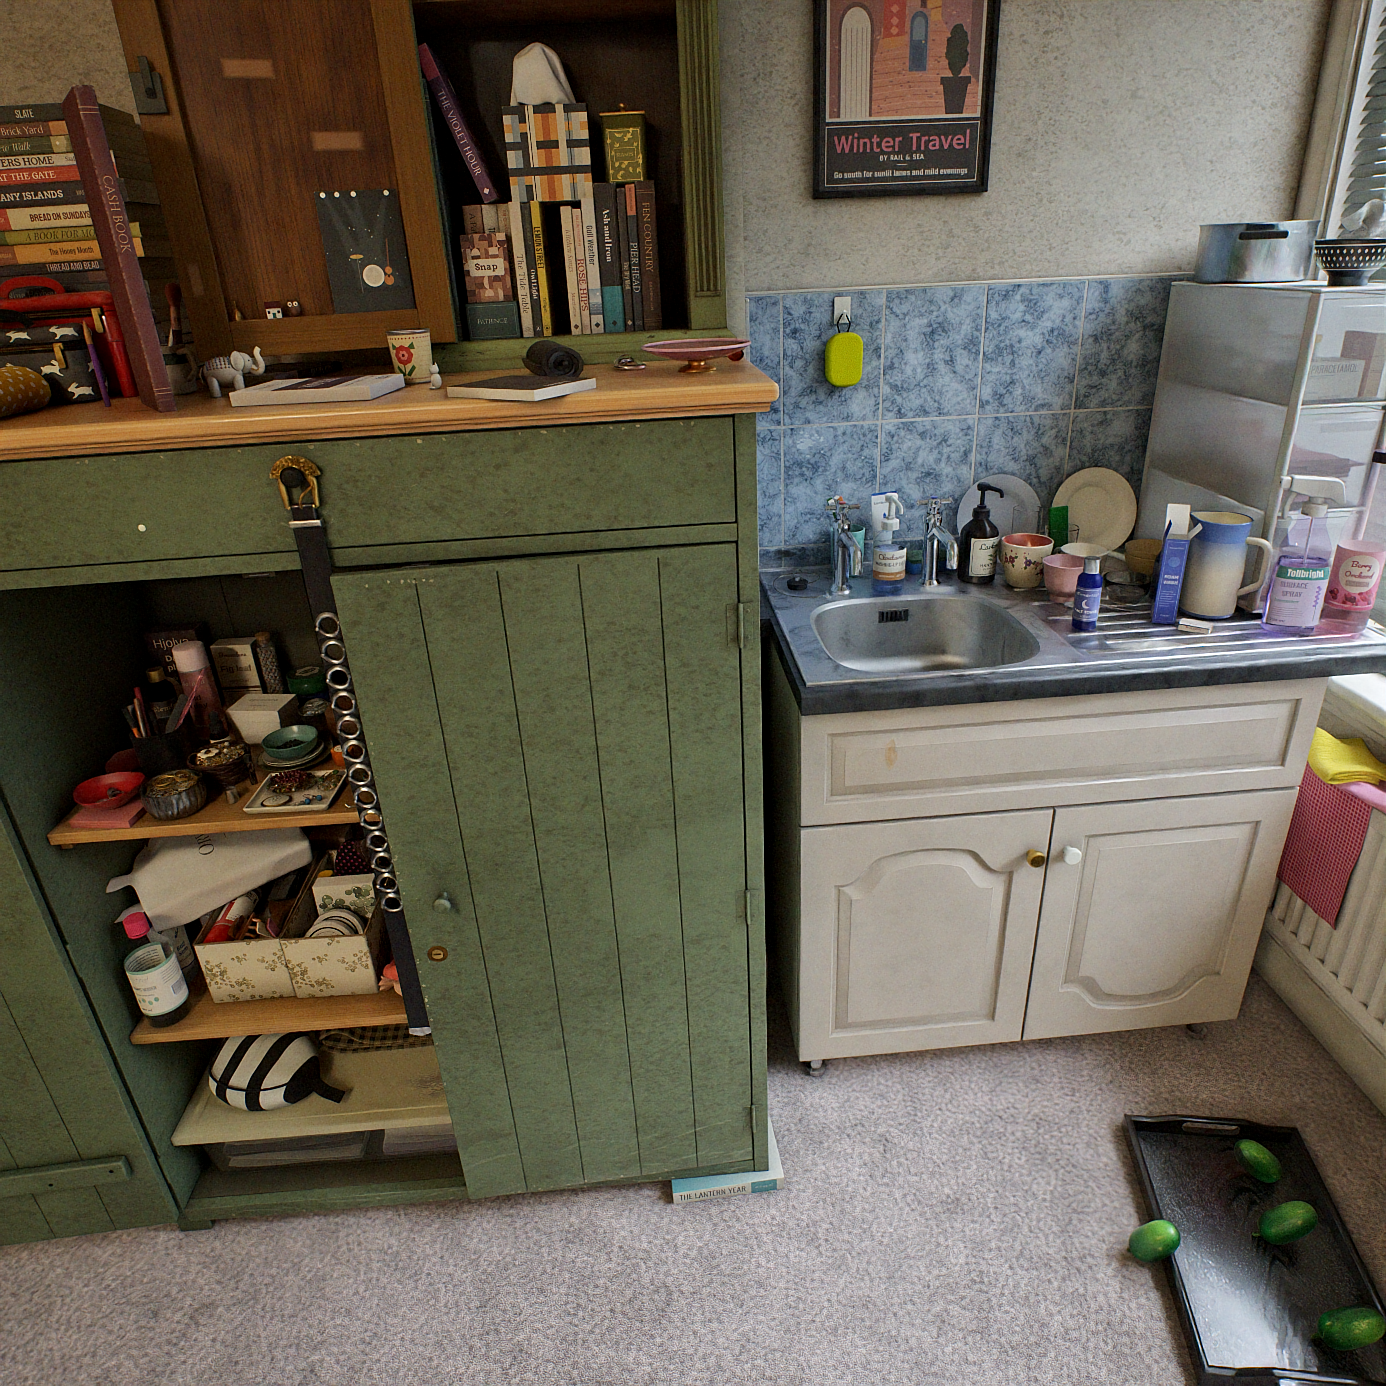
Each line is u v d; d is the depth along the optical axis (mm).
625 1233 1573
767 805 2000
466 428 1067
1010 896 1657
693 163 1237
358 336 1246
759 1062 1522
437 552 1129
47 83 1309
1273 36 1644
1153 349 1856
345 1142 1639
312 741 1437
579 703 1212
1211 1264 1466
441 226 1264
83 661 1416
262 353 1219
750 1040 1512
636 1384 1356
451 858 1285
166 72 1074
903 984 1726
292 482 1051
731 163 1418
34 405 1149
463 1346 1415
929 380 1851
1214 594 1603
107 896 1433
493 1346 1413
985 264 1774
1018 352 1840
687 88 1204
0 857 1231
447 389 1064
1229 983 1787
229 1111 1601
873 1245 1533
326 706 1548
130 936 1417
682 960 1413
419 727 1197
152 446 1048
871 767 1523
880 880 1621
